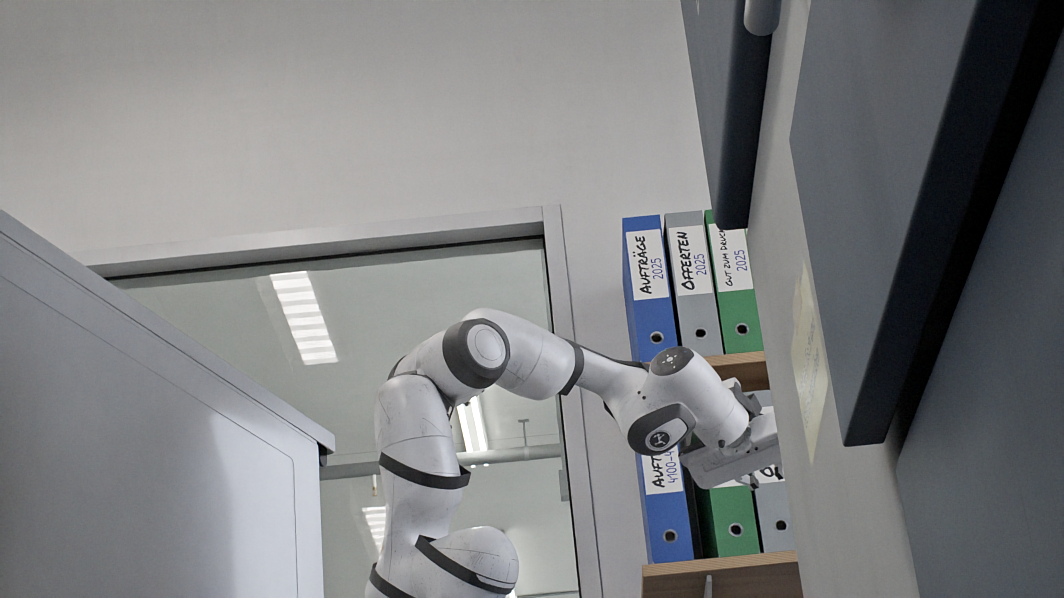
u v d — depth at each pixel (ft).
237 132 13.221
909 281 2.028
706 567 10.588
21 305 3.894
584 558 11.647
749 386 11.503
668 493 10.802
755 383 11.468
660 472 10.863
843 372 2.423
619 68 13.326
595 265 12.609
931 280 2.031
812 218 2.558
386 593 8.127
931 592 2.307
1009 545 1.879
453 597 7.854
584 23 13.517
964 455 2.045
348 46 13.516
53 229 12.924
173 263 12.841
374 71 13.407
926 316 2.119
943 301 2.207
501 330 8.651
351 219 12.856
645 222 11.627
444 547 7.948
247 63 13.487
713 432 9.351
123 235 12.878
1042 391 1.696
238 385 4.743
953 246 1.962
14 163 13.185
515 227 12.809
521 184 12.924
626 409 9.321
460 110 13.223
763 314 3.761
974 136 1.747
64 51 13.607
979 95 1.679
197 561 4.329
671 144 13.018
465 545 7.877
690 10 3.999
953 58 1.642
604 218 12.771
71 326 4.060
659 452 9.281
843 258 2.334
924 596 2.355
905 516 2.431
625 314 12.430
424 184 12.958
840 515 2.994
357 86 13.354
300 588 4.794
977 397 1.955
